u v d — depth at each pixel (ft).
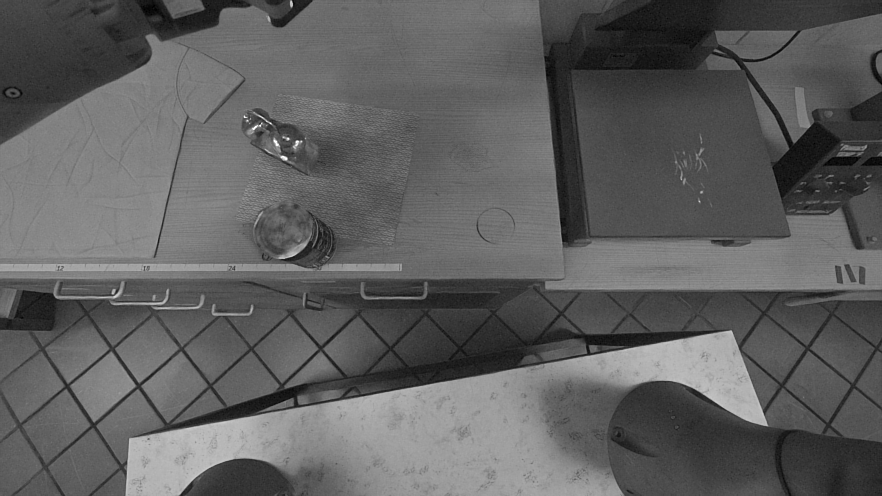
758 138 2.241
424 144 2.161
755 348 4.546
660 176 2.168
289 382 4.431
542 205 2.052
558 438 2.016
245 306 3.957
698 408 1.745
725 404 2.065
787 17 1.713
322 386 4.001
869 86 2.825
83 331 4.598
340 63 2.325
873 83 2.833
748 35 2.863
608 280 2.397
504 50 2.354
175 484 1.953
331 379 4.440
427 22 2.418
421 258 1.966
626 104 2.309
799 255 2.445
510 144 2.161
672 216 2.097
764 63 2.885
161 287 2.503
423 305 3.716
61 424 4.299
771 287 2.384
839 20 1.772
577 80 2.360
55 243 1.972
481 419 2.043
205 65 2.303
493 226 2.017
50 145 2.141
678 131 2.254
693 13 1.639
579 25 2.549
